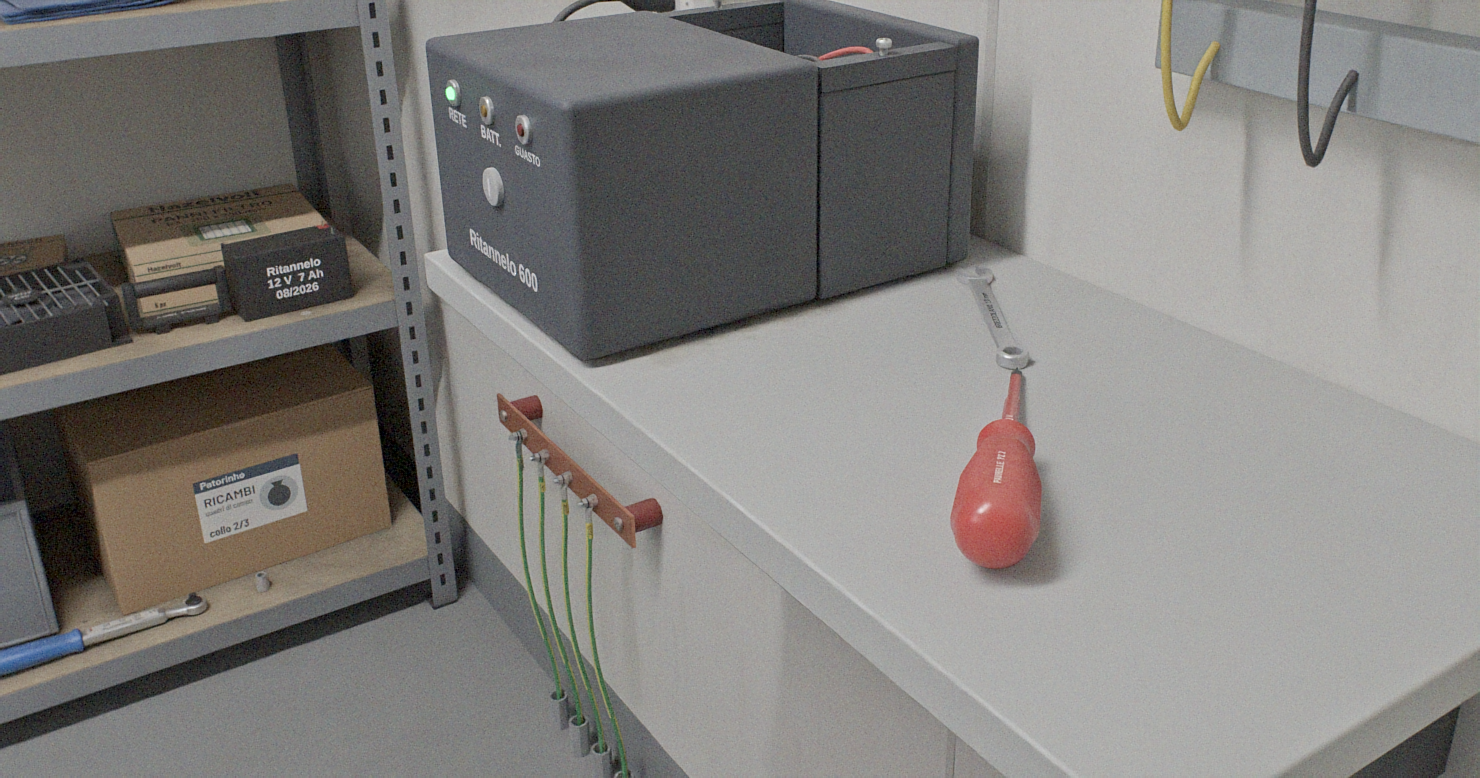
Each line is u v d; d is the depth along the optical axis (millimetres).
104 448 1856
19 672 1804
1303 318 723
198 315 1800
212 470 1927
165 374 1744
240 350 1789
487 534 2038
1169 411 685
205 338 1768
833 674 1242
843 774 1270
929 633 517
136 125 2047
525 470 1828
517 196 754
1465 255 639
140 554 1903
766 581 1312
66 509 2176
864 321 794
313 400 1986
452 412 2046
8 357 1668
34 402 1665
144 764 1783
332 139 2222
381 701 1896
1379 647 507
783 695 1337
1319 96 650
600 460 1596
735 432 668
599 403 711
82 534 2118
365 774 1762
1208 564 559
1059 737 463
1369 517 591
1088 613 528
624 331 740
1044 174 863
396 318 1900
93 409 1965
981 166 910
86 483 1889
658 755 1654
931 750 1132
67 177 2017
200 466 1914
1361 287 689
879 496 611
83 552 2071
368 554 2059
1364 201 677
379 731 1839
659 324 751
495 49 791
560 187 701
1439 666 496
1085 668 497
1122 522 589
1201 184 760
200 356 1762
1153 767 449
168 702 1898
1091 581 548
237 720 1862
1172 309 799
